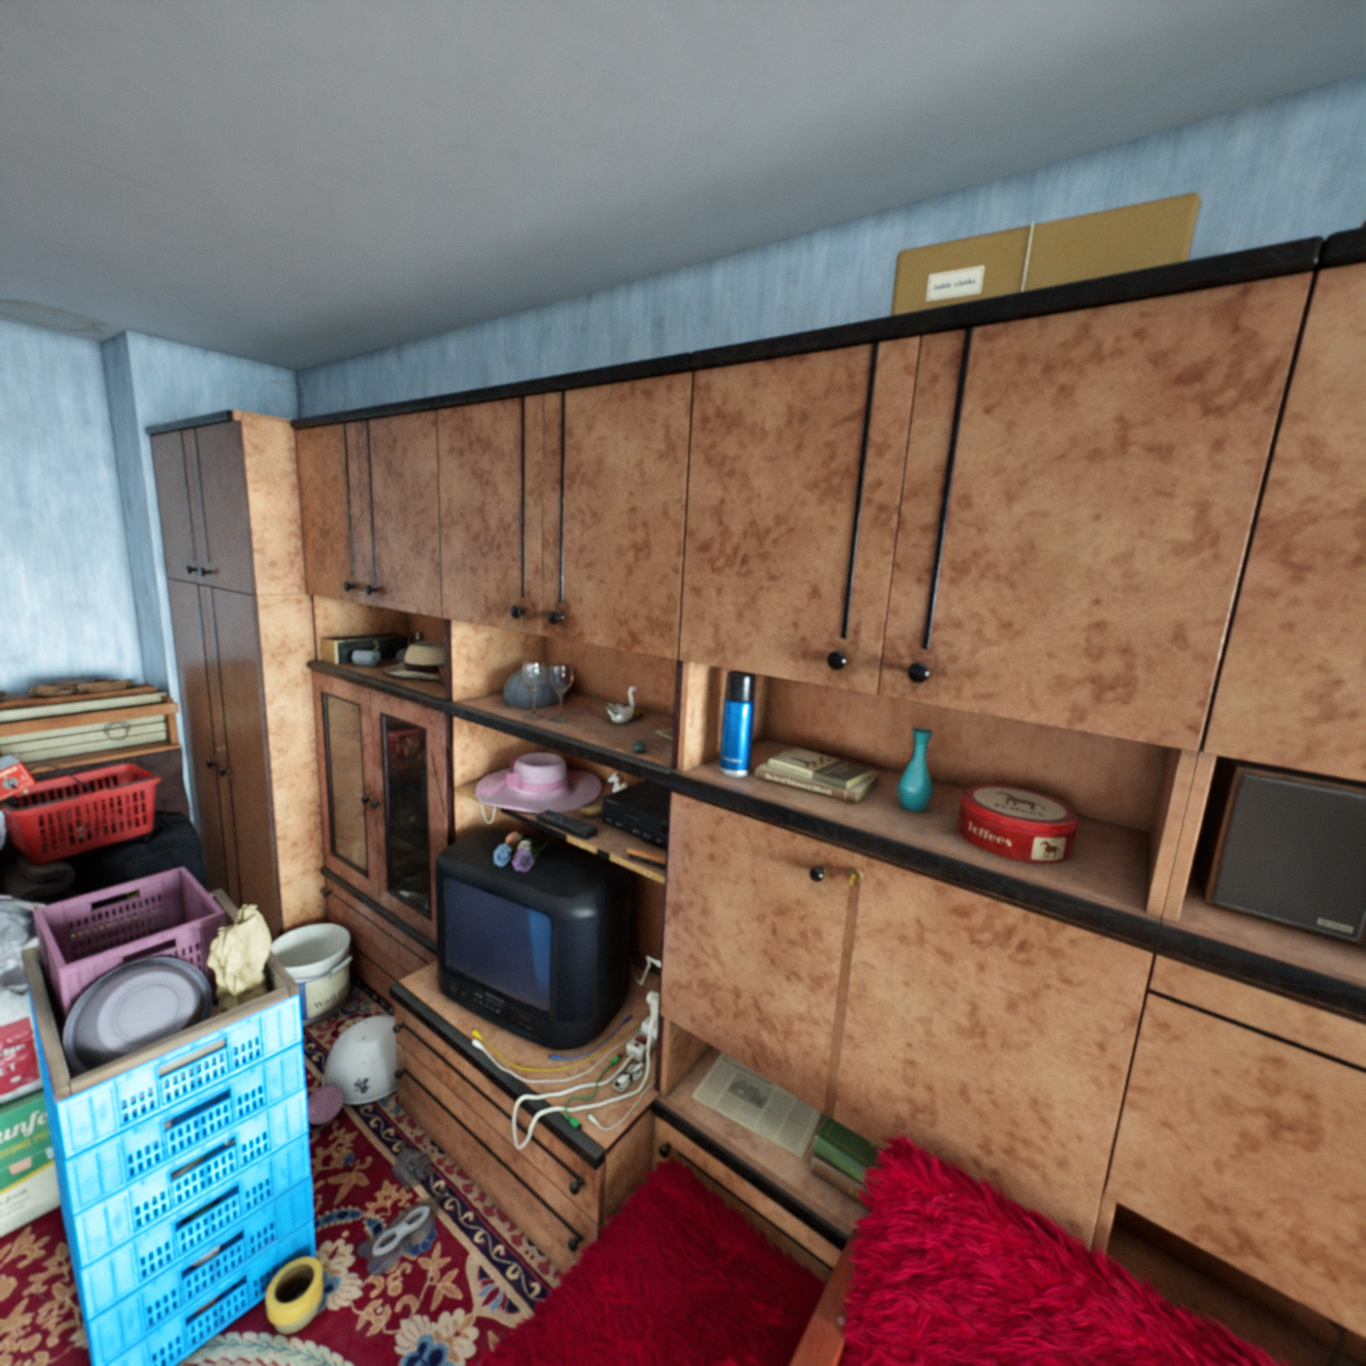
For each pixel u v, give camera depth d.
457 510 1.815
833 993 1.280
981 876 1.063
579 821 1.786
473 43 1.014
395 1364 1.457
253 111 1.211
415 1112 2.032
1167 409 0.855
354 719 2.672
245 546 2.283
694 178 1.338
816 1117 1.602
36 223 1.734
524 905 1.738
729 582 1.300
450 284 1.959
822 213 1.447
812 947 1.295
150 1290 1.372
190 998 1.410
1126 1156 1.004
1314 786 0.902
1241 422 0.814
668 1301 1.258
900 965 1.186
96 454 2.891
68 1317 1.522
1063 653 0.962
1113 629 0.921
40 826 2.533
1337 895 0.901
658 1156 1.659
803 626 1.213
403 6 0.954
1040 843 1.093
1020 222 1.278
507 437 1.647
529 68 1.059
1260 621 0.827
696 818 1.434
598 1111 1.593
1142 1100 0.980
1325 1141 0.860
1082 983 1.007
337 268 1.892
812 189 1.356
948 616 1.053
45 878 2.304
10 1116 1.652
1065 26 0.931
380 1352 1.476
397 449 1.954
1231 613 0.859
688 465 1.327
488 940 1.825
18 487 2.719
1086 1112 1.029
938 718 1.473
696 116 1.150
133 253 1.882
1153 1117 0.974
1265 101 1.061
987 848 1.135
